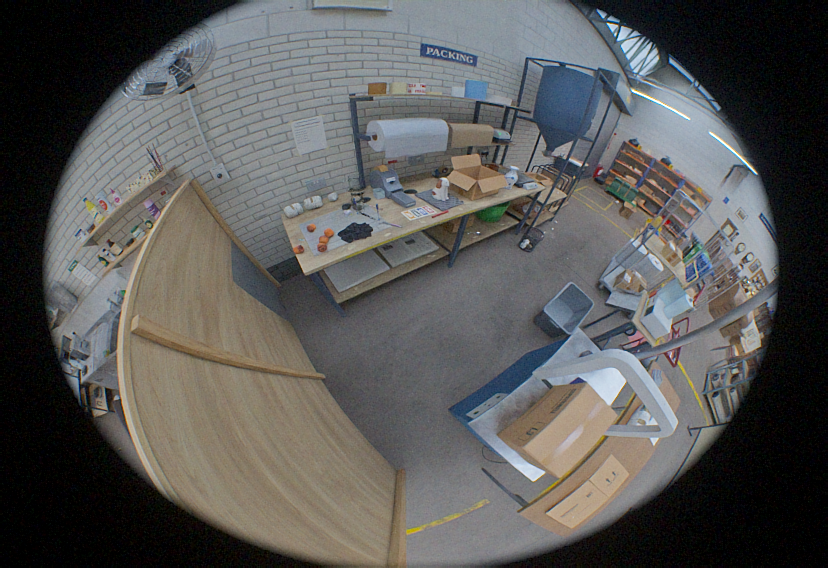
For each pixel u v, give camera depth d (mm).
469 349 1633
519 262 2266
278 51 400
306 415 776
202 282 671
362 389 1396
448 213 1413
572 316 1768
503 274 2149
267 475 237
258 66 435
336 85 812
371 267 1868
